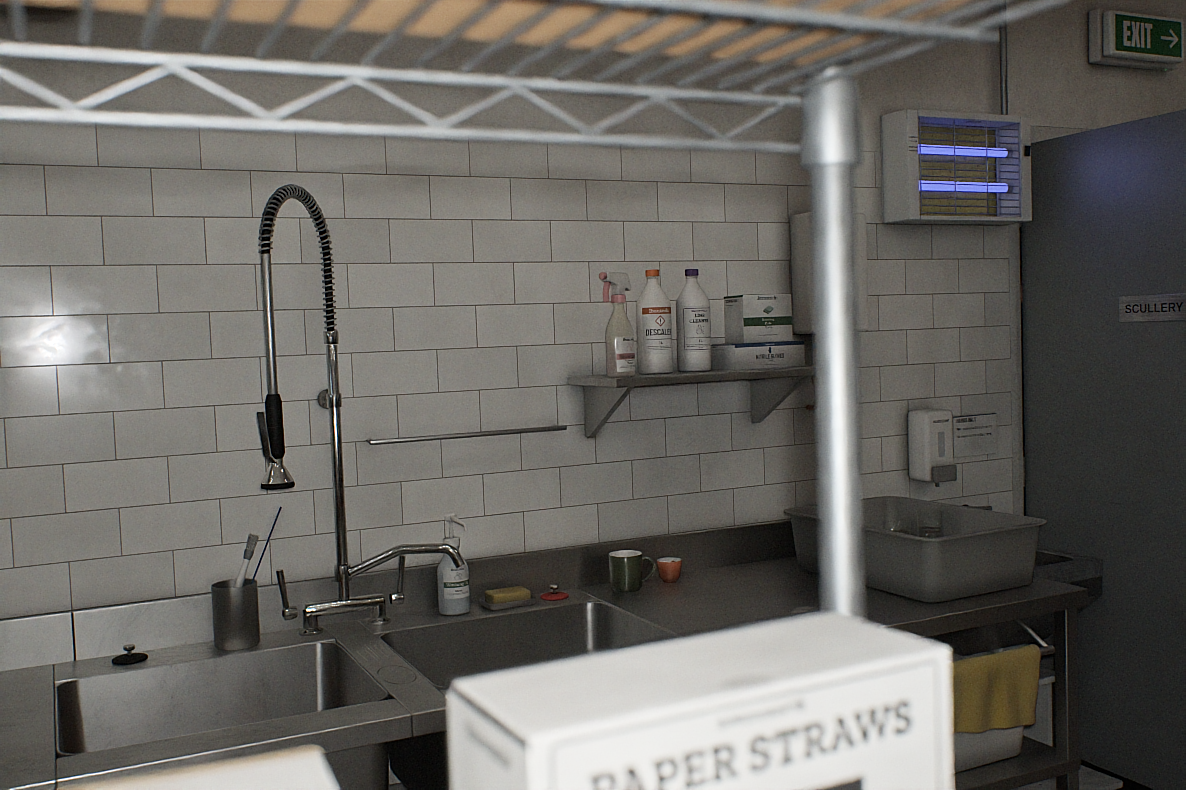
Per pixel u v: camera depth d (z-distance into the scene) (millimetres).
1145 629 3075
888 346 3187
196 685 2252
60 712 2117
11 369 2232
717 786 454
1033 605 2499
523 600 2594
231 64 494
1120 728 3170
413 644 2446
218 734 1820
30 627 2249
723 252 2939
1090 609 3244
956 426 3301
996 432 3370
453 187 2615
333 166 2493
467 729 475
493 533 2687
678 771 445
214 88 492
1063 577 3025
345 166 2504
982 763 2577
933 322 3255
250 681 2298
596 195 2774
